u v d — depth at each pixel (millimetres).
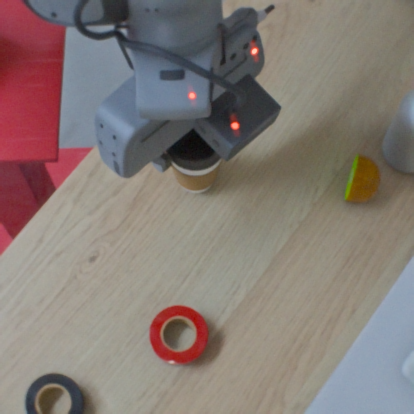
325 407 592
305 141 955
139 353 866
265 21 1013
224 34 723
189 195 930
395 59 996
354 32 1009
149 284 893
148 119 731
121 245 908
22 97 1065
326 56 996
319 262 903
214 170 863
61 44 1094
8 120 1053
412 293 623
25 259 901
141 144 761
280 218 921
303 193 932
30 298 886
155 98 680
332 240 912
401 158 908
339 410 592
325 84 982
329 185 936
